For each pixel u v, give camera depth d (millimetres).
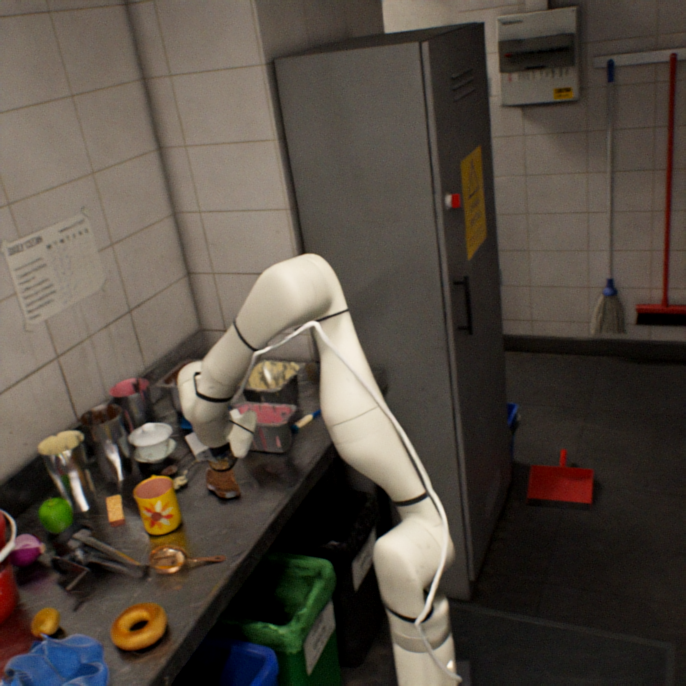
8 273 1797
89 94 2013
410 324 2235
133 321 2211
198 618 1436
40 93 1862
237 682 1967
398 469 1089
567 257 3945
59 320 1950
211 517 1728
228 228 2319
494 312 2656
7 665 1310
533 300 4116
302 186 2182
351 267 2232
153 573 1578
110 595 1535
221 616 1990
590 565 2679
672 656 2284
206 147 2229
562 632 2424
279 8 2107
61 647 1341
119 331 2158
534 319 4160
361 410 1067
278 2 2100
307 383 2275
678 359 3931
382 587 1126
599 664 2295
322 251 2247
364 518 2289
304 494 1813
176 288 2390
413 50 1901
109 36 2072
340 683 2259
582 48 3507
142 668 1348
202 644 1968
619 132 3596
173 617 1453
